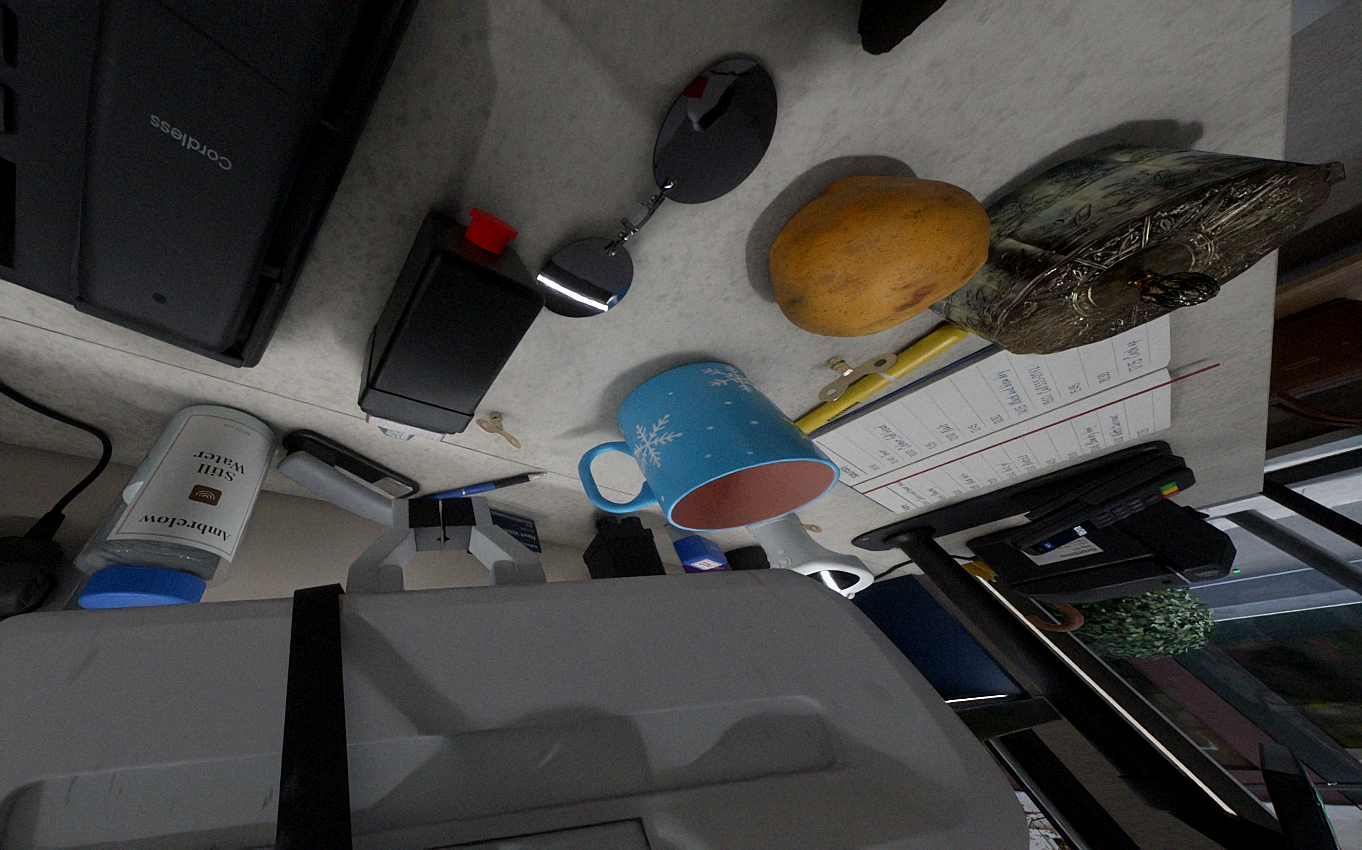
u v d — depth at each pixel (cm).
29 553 23.3
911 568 77.9
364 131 16.4
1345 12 60.2
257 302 17.6
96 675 7.8
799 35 14.9
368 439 33.2
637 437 29.2
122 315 14.9
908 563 73.2
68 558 26.1
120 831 6.4
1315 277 83.4
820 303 19.6
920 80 16.2
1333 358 85.4
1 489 28.6
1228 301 27.0
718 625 9.7
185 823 6.5
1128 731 41.3
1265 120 18.2
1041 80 16.5
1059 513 47.1
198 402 28.5
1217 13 15.2
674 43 14.9
